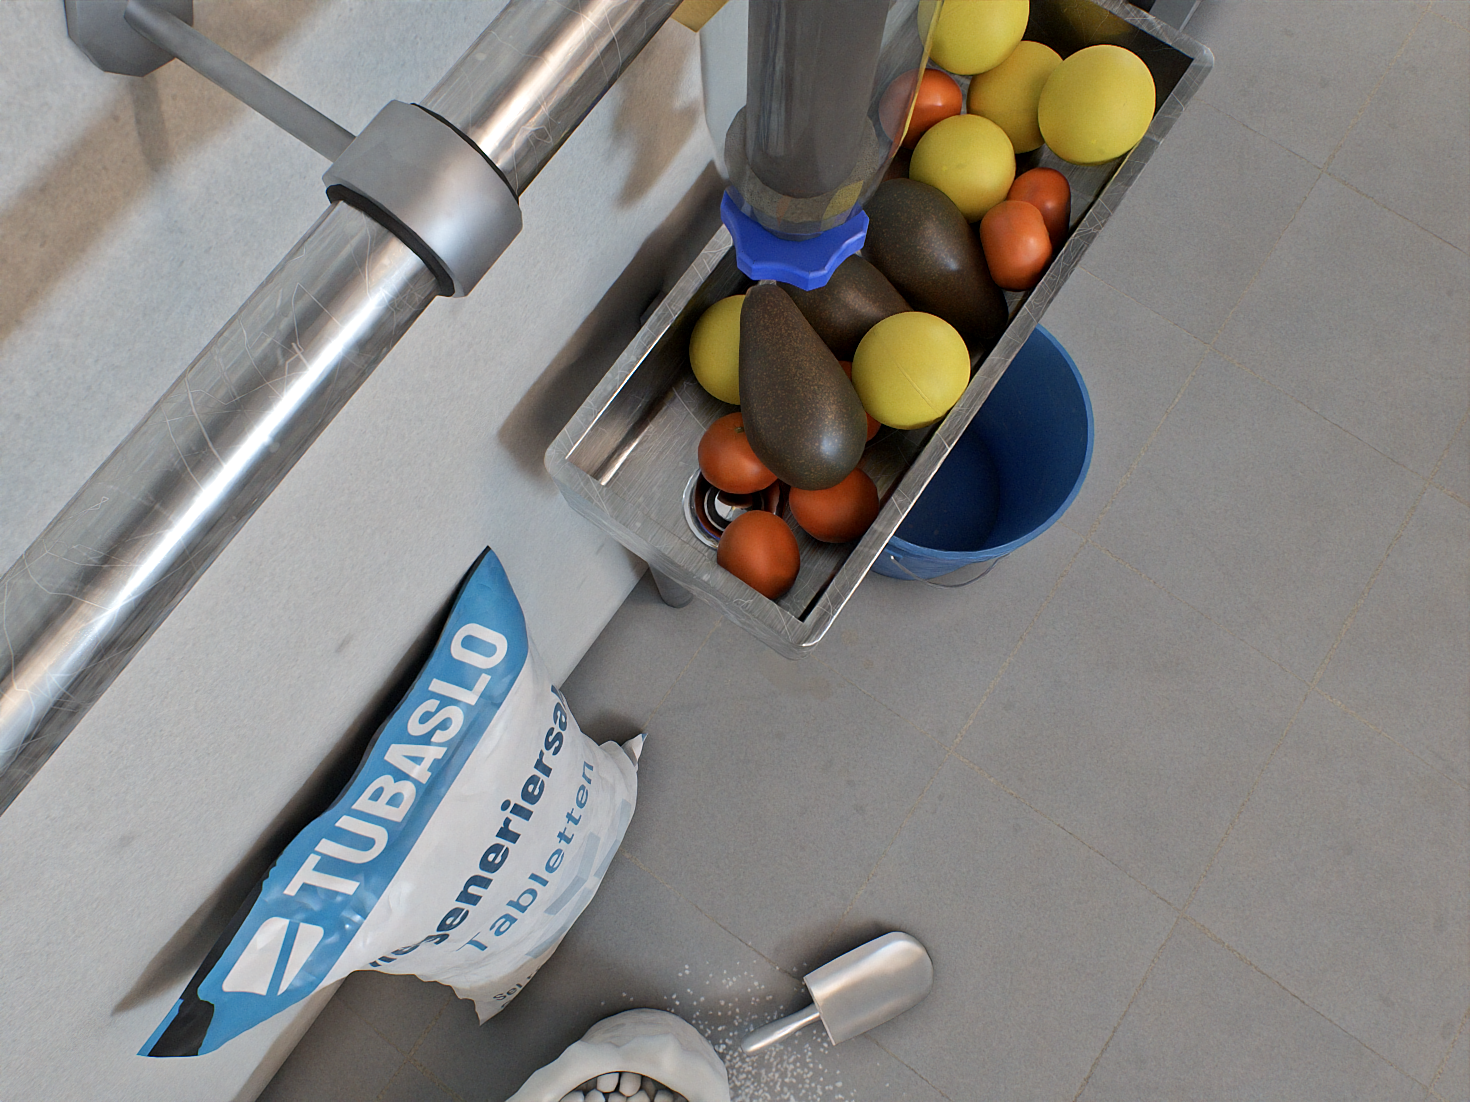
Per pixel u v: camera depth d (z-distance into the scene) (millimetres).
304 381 203
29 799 387
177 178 275
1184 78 595
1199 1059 1062
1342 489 1202
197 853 553
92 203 257
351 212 207
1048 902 1097
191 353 320
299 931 621
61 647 190
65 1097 597
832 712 1144
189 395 198
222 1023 603
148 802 471
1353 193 1291
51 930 463
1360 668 1154
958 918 1094
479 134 212
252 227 310
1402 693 1147
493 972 891
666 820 1118
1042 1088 1056
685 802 1122
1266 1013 1072
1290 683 1150
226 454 198
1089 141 575
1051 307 1256
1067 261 569
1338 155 1303
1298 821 1116
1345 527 1191
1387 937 1088
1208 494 1201
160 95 256
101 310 280
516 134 216
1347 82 1327
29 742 192
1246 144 1307
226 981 592
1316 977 1080
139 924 543
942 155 602
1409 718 1141
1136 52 620
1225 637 1162
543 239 478
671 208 592
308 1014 1029
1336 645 1160
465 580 654
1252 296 1259
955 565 1045
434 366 460
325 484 438
